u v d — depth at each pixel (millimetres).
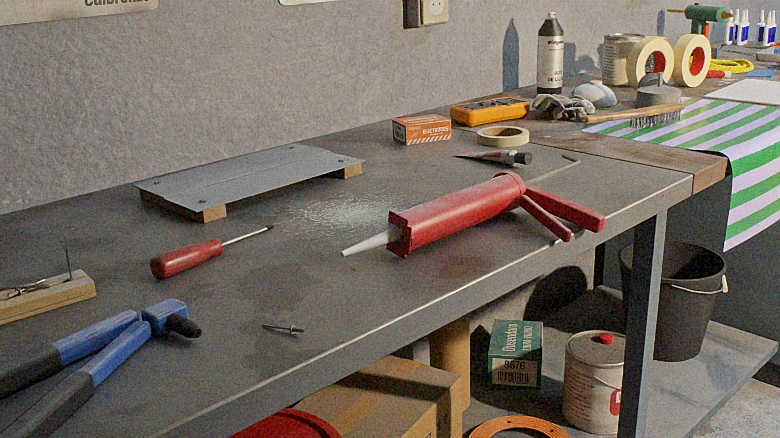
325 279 882
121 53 1247
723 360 2037
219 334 763
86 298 854
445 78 1817
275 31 1449
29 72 1152
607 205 1089
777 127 1482
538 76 1900
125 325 752
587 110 1602
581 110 1596
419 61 1742
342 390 1624
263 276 898
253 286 872
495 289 896
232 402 655
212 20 1350
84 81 1215
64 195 1235
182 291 866
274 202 1164
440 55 1786
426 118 1510
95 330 730
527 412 1852
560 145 1423
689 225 2239
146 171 1329
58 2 1155
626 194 1133
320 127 1582
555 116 1606
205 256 940
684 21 2609
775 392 2152
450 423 1646
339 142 1514
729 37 2691
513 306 2257
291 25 1472
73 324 796
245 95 1436
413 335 808
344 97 1609
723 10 2235
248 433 1219
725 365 2013
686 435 1745
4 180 1162
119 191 1254
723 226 2159
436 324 831
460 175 1262
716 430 1998
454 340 1782
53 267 949
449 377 1655
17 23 1120
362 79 1633
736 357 2048
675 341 2010
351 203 1144
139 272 923
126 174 1304
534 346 1962
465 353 1813
